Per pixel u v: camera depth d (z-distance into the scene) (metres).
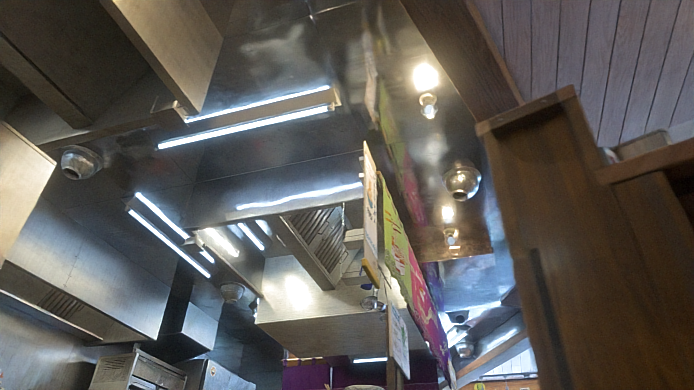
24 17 1.921
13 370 3.954
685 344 0.551
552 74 2.529
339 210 3.516
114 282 4.094
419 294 3.550
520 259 0.730
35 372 4.138
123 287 4.186
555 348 0.633
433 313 4.215
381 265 3.819
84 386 4.598
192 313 5.093
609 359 0.589
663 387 0.543
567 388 0.600
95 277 3.903
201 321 5.227
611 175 0.712
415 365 5.271
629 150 0.764
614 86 2.585
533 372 6.940
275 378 7.095
